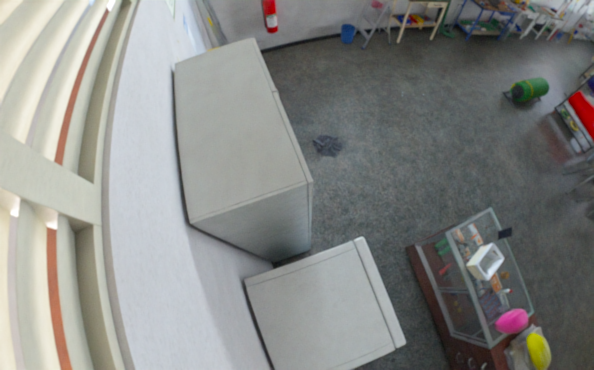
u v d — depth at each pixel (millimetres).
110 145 399
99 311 267
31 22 217
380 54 3542
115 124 428
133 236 399
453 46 3742
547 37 4434
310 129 2974
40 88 269
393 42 3686
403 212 2571
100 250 315
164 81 813
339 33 3643
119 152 425
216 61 922
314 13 3154
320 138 2907
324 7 3096
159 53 807
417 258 2118
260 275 1035
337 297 997
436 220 2529
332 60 3465
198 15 2373
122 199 398
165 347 352
